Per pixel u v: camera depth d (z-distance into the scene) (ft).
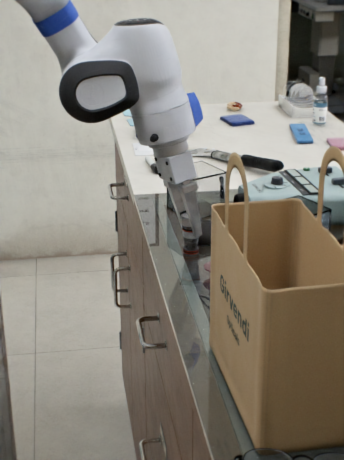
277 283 3.366
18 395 8.231
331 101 18.039
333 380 2.680
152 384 5.131
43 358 8.870
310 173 4.797
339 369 2.668
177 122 3.894
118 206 7.149
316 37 18.187
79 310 9.863
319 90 6.353
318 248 3.040
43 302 10.060
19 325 9.539
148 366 5.320
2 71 10.216
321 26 17.906
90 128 10.650
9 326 9.520
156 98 3.850
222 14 10.319
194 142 6.090
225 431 2.930
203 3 10.234
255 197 4.516
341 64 20.485
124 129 6.429
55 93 10.412
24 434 7.645
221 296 3.124
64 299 10.128
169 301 3.845
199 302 3.834
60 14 4.018
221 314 3.147
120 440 7.551
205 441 2.888
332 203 4.474
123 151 5.900
